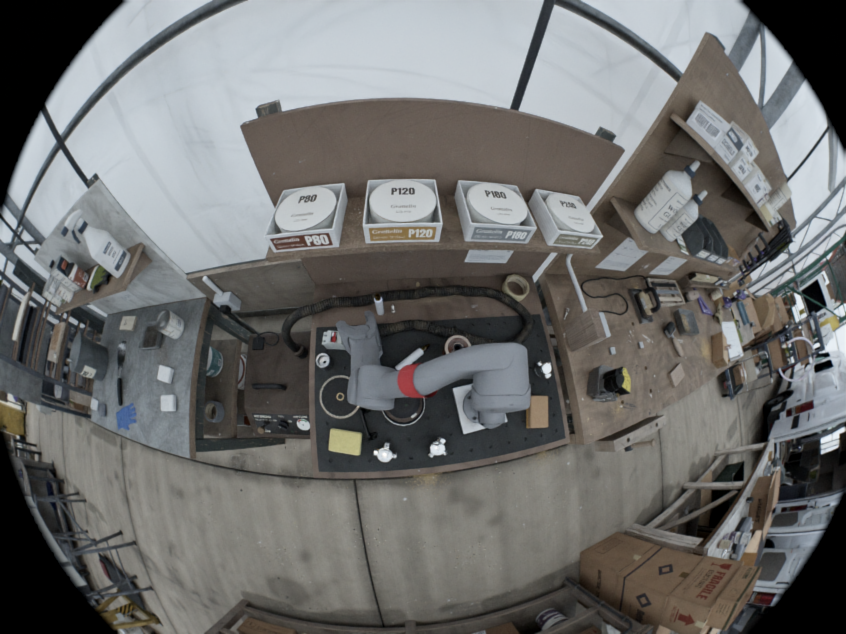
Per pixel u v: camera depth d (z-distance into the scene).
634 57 0.310
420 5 0.279
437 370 0.274
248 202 0.794
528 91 0.537
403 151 0.407
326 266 0.717
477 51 0.419
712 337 0.922
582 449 1.481
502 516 1.271
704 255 0.484
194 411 0.590
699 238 0.457
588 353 0.785
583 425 0.683
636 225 0.478
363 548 1.106
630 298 0.916
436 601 0.966
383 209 0.416
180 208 0.667
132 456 0.907
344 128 0.339
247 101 0.423
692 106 0.200
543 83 0.501
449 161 0.439
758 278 1.445
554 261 0.818
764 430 1.589
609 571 0.799
